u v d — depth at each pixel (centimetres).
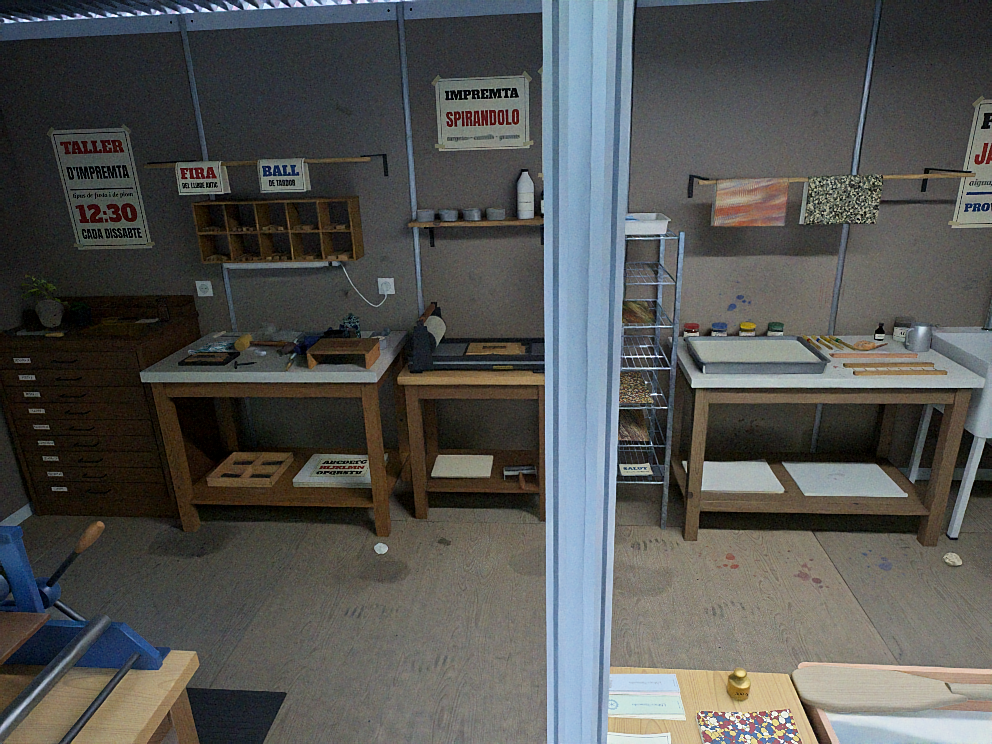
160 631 260.0
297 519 335.4
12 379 319.8
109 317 342.2
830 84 293.1
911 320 310.6
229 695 227.7
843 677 115.7
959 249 311.9
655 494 347.3
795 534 308.7
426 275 339.0
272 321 355.1
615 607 264.7
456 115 311.2
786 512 297.1
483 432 366.5
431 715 217.5
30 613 127.7
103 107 324.5
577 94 29.4
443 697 224.4
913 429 344.0
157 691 127.8
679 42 292.7
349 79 310.1
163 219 341.2
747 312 330.9
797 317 329.5
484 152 315.9
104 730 119.5
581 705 42.0
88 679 131.3
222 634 257.3
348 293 346.0
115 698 126.5
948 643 240.4
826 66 290.9
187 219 340.1
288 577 290.1
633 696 112.6
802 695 112.6
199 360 303.9
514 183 319.6
